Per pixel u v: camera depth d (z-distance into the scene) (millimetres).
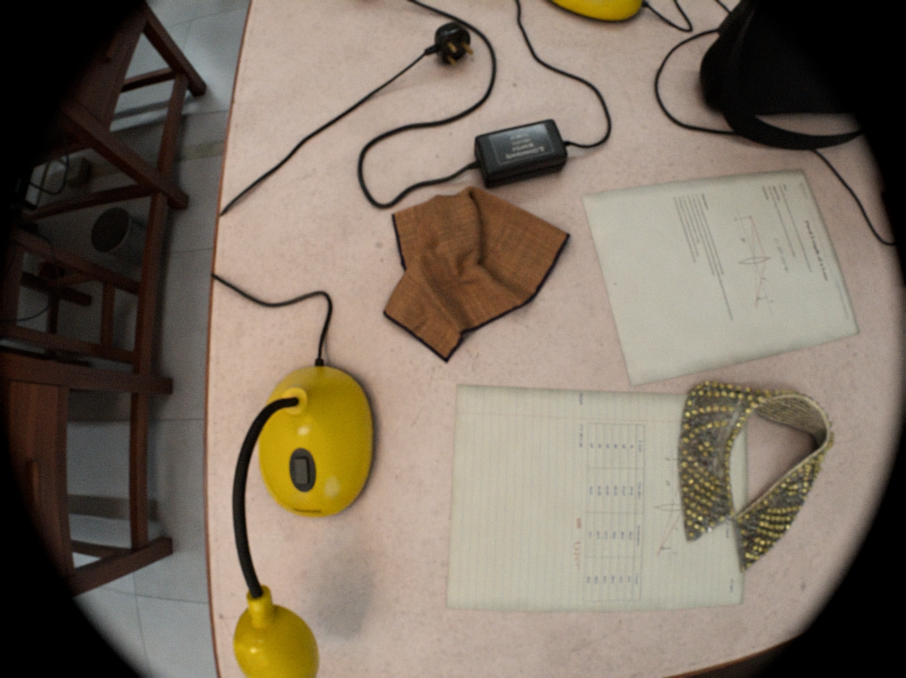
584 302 405
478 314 404
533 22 471
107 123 995
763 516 355
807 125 441
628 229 418
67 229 1411
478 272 389
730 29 353
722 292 404
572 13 474
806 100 403
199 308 1334
